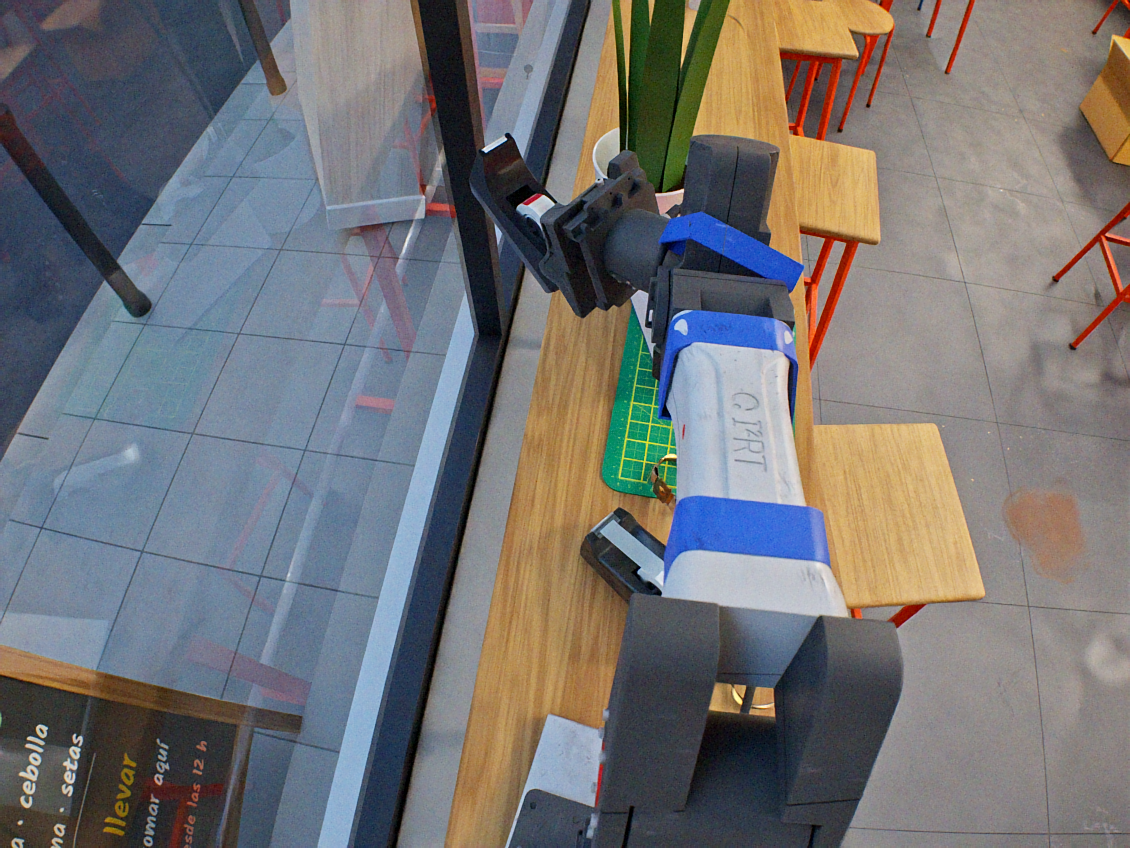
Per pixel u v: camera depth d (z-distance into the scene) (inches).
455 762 38.18
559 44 74.75
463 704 39.92
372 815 35.57
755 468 10.27
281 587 68.42
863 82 113.35
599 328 33.63
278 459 76.26
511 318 55.74
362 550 70.43
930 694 60.99
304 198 99.36
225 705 51.89
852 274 88.91
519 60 79.33
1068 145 105.32
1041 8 133.70
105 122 121.72
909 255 90.73
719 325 13.08
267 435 77.95
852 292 87.24
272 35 134.99
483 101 84.08
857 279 88.43
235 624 66.38
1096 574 66.11
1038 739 57.87
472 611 42.91
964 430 76.04
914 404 78.07
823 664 7.86
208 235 96.11
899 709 60.46
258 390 81.30
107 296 90.76
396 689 39.26
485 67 79.84
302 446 77.08
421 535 44.36
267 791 58.06
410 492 48.11
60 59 138.50
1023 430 75.80
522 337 54.11
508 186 22.94
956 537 39.11
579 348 33.02
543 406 31.36
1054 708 59.26
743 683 9.81
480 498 46.99
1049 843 52.79
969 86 113.85
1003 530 69.38
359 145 82.71
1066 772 55.97
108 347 85.72
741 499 9.64
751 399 11.52
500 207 22.83
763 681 9.69
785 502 9.86
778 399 11.66
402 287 89.22
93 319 88.59
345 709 62.06
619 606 26.50
